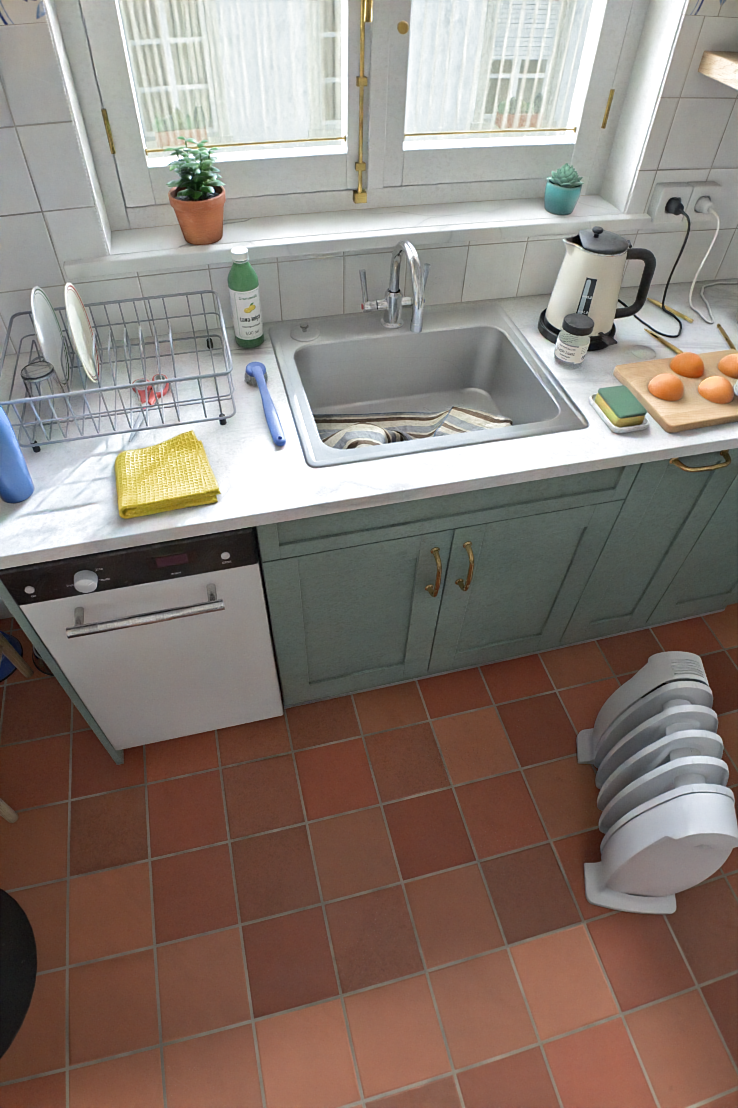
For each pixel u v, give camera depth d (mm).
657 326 1538
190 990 1394
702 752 1350
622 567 1625
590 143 1477
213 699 1567
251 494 1121
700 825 1180
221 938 1464
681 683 1366
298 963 1436
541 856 1603
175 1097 1266
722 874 1579
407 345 1496
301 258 1401
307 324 1438
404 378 1559
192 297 1405
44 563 1090
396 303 1441
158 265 1311
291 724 1820
